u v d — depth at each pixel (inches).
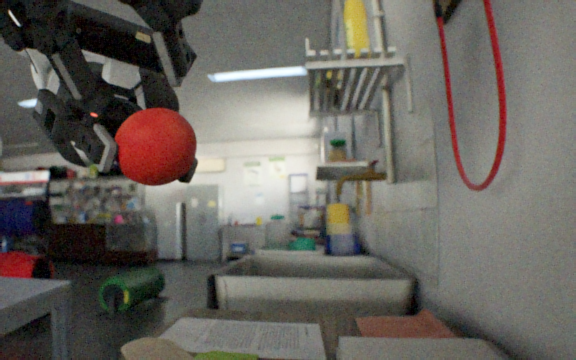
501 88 12.67
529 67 13.74
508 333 15.92
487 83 18.14
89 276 250.25
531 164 14.30
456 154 18.05
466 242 22.11
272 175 351.75
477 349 15.44
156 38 7.60
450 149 24.79
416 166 33.47
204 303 173.89
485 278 19.09
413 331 21.45
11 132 309.12
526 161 14.72
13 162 438.36
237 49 160.04
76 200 413.00
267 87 208.97
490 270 18.50
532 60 13.42
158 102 19.34
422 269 31.51
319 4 120.53
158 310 159.69
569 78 11.03
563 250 11.92
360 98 48.26
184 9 6.88
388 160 43.12
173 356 18.69
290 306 35.54
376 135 52.87
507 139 16.43
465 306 21.79
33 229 129.16
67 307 35.71
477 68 19.21
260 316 27.59
